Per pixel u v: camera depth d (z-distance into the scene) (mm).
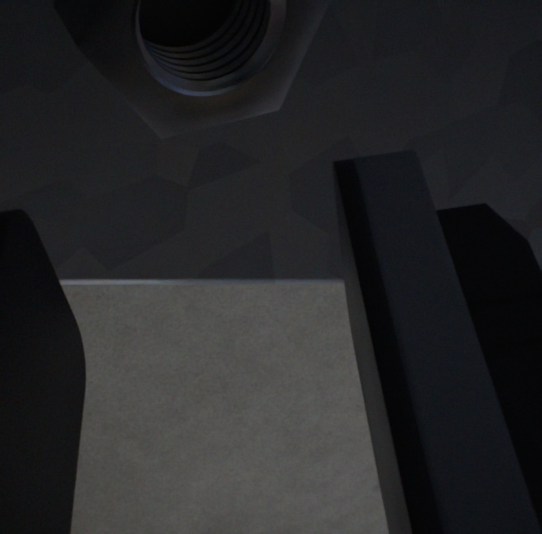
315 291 1440
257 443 1609
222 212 147
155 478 1554
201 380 1457
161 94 112
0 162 126
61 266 140
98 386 1375
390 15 137
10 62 118
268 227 152
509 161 166
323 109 143
